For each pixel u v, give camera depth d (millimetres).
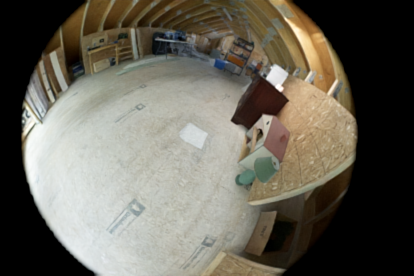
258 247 329
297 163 456
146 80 1637
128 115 1073
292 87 865
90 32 766
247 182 769
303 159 406
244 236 533
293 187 377
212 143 1131
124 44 1898
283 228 399
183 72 2234
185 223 592
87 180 530
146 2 802
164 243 441
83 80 1330
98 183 567
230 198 791
